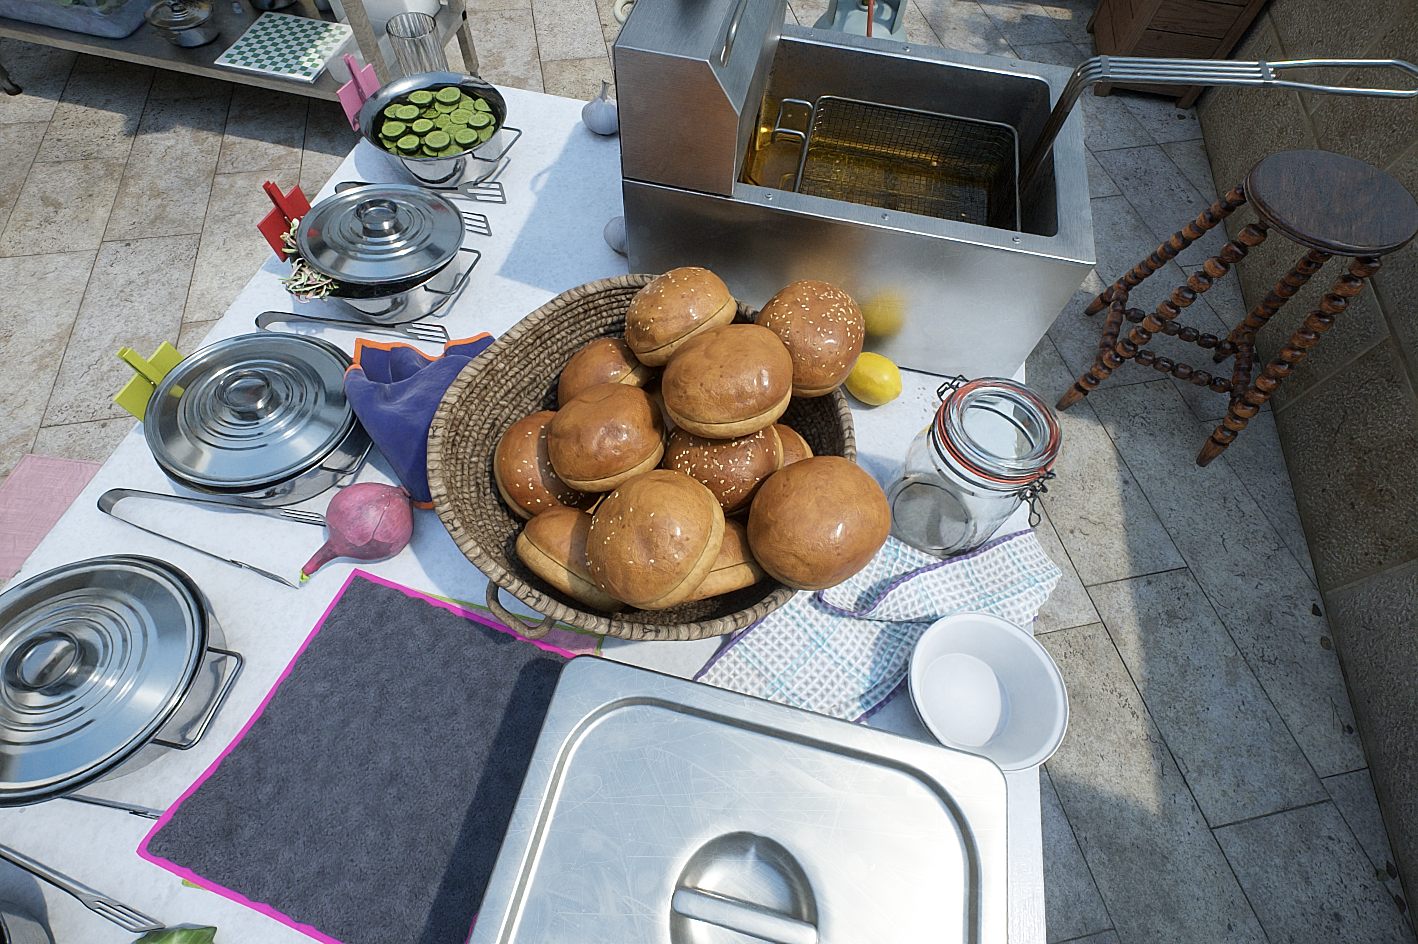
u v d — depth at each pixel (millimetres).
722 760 464
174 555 620
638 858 433
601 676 483
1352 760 1372
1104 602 1518
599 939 411
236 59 1990
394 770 530
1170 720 1395
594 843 436
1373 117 1702
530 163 920
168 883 496
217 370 623
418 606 596
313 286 684
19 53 2367
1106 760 1351
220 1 2159
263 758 530
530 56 2507
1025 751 523
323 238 710
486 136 867
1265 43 2193
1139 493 1666
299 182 2112
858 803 455
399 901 488
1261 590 1549
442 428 552
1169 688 1428
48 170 2081
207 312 1831
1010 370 728
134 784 527
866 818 450
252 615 595
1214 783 1338
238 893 483
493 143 868
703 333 518
